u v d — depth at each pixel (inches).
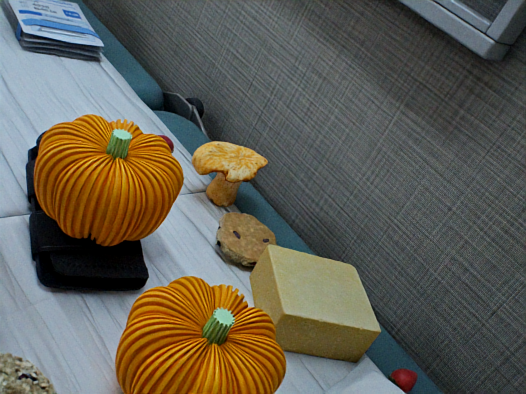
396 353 22.80
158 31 36.51
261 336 15.91
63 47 29.51
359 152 27.10
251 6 30.85
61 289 17.89
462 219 23.96
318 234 29.29
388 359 22.28
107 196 16.80
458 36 21.52
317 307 19.77
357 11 26.40
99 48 30.74
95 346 16.80
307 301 19.79
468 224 23.81
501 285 23.12
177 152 27.23
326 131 28.29
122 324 17.85
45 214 18.89
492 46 20.77
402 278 26.20
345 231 28.12
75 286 17.83
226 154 24.37
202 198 25.14
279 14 29.58
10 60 27.17
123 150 17.91
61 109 25.82
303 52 28.77
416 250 25.57
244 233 23.20
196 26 34.01
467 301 24.18
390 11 25.26
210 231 23.53
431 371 25.67
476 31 21.06
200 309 15.80
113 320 17.82
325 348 20.25
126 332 14.63
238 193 26.98
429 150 24.66
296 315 18.97
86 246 18.29
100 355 16.63
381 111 26.07
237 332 15.75
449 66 23.68
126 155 18.27
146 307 15.23
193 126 30.28
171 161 18.64
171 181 18.30
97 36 30.92
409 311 26.13
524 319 22.63
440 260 24.83
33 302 17.06
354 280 22.09
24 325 16.32
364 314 20.62
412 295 25.94
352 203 27.67
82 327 17.12
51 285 17.48
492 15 22.29
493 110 22.64
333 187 28.35
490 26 20.85
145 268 18.94
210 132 34.11
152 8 36.69
